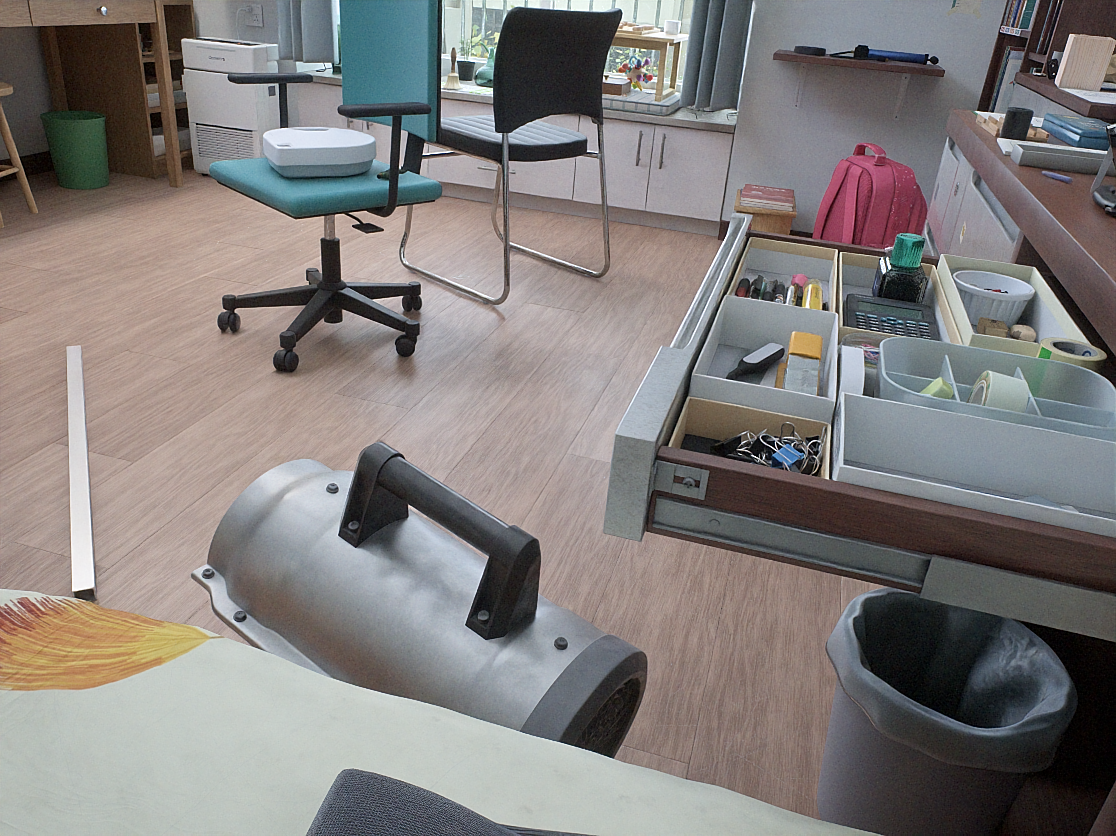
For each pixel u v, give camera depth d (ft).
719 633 4.578
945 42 10.092
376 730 1.560
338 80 12.280
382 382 6.981
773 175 11.221
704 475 1.617
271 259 9.538
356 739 1.521
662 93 11.394
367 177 7.136
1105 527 1.501
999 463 1.853
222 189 12.111
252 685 1.632
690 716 4.043
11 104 11.544
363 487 3.046
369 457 3.002
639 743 3.876
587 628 2.971
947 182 4.958
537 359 7.634
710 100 10.877
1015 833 3.603
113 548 4.826
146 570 4.680
